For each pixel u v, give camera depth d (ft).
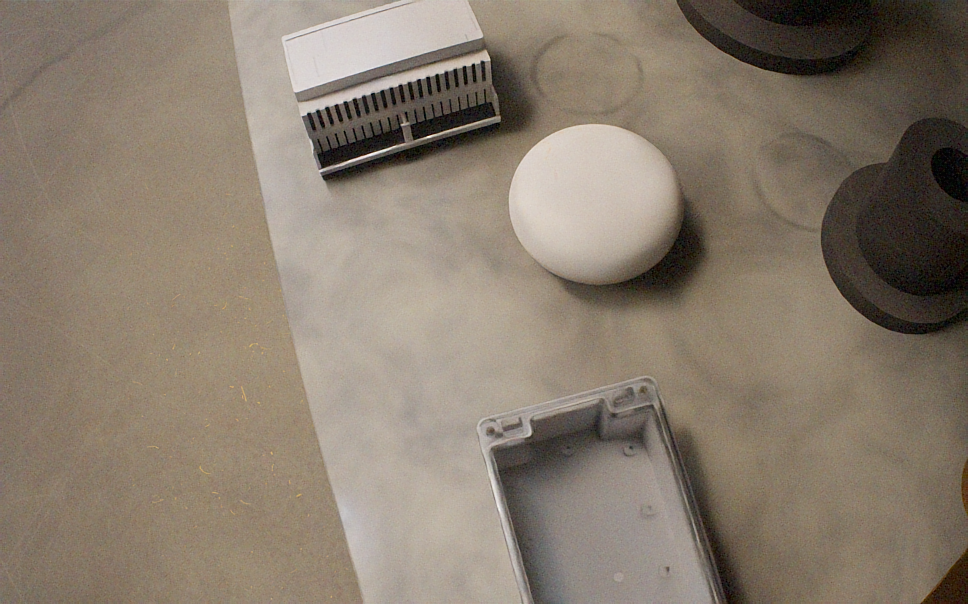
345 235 1.483
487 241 1.467
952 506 1.231
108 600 1.774
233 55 2.445
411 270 1.449
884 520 1.233
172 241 2.176
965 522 1.216
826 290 1.405
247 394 1.989
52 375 2.025
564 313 1.406
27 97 2.452
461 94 1.494
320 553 1.826
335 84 1.404
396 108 1.469
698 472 1.286
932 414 1.301
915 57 1.630
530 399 1.347
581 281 1.344
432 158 1.543
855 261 1.369
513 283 1.432
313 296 1.436
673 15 1.677
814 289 1.407
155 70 2.444
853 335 1.369
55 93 2.444
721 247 1.447
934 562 1.194
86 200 2.250
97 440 1.947
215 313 2.082
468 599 1.219
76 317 2.093
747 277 1.421
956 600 0.951
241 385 1.999
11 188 2.293
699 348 1.371
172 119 2.353
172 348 2.046
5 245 2.205
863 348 1.358
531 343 1.386
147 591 1.787
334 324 1.413
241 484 1.897
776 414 1.318
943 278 1.273
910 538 1.216
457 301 1.422
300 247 1.476
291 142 1.573
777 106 1.572
